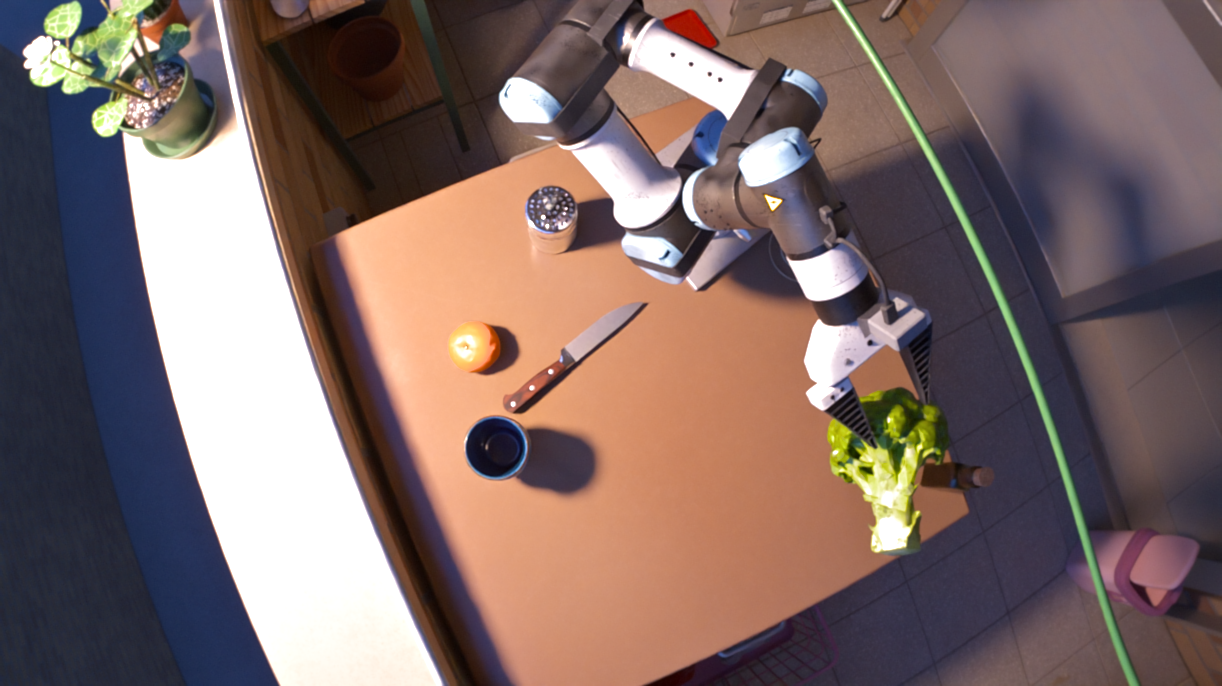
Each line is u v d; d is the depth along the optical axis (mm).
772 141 537
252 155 309
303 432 817
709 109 1045
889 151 2004
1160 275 1372
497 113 1982
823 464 948
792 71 645
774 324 984
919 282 1927
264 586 778
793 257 566
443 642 890
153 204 867
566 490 932
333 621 774
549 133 663
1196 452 1854
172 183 874
